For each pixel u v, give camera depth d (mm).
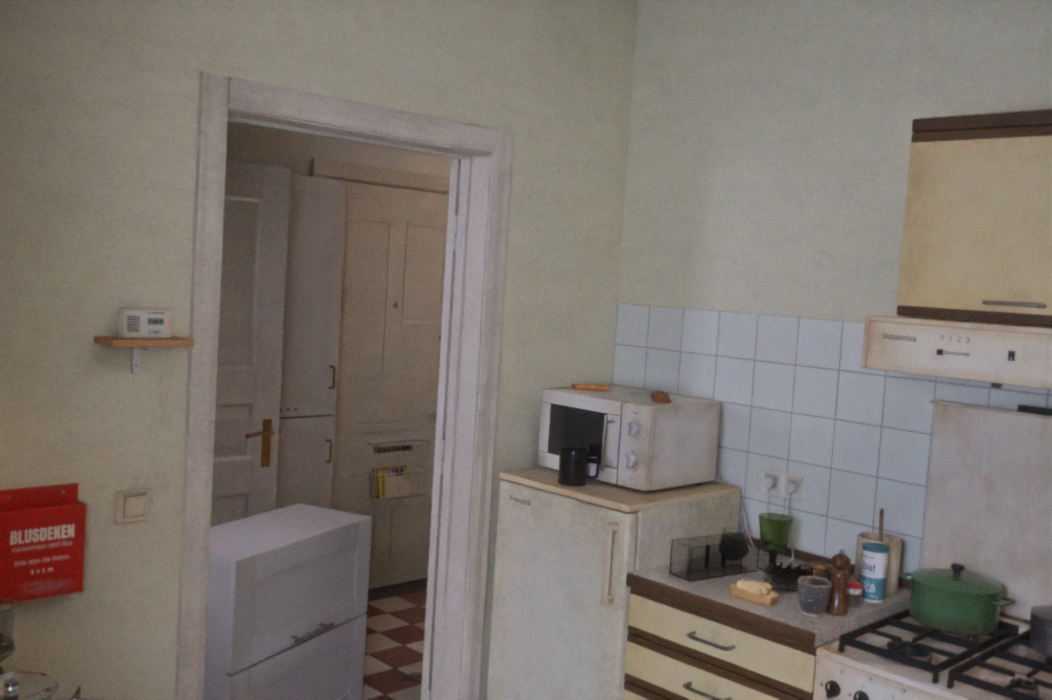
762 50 3311
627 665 2963
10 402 2331
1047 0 2692
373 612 5172
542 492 3183
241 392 4056
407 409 5580
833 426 3134
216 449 4009
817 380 3172
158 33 2490
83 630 2494
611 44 3605
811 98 3186
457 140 3144
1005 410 2680
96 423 2470
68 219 2383
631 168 3704
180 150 2554
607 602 2942
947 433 2829
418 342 5591
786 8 3248
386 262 5396
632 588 2948
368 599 5370
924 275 2600
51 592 2379
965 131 2525
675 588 2819
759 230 3320
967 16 2841
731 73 3396
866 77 3055
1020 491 2691
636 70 3686
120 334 2436
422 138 3056
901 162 2978
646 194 3655
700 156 3487
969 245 2519
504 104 3284
